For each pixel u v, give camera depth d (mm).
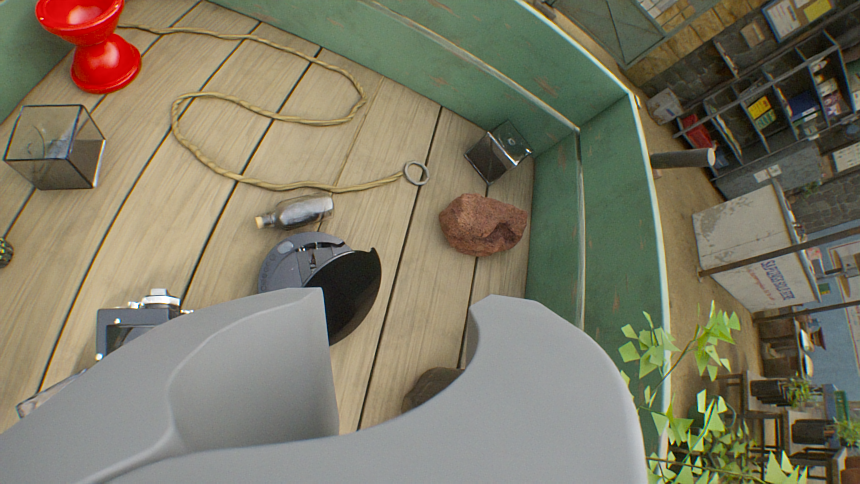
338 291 345
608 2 2272
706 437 1376
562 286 490
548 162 641
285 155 443
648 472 208
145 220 330
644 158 419
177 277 334
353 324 390
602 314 402
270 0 443
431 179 550
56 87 296
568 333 60
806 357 2594
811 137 2458
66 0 242
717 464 1861
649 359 197
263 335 66
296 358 78
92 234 293
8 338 216
